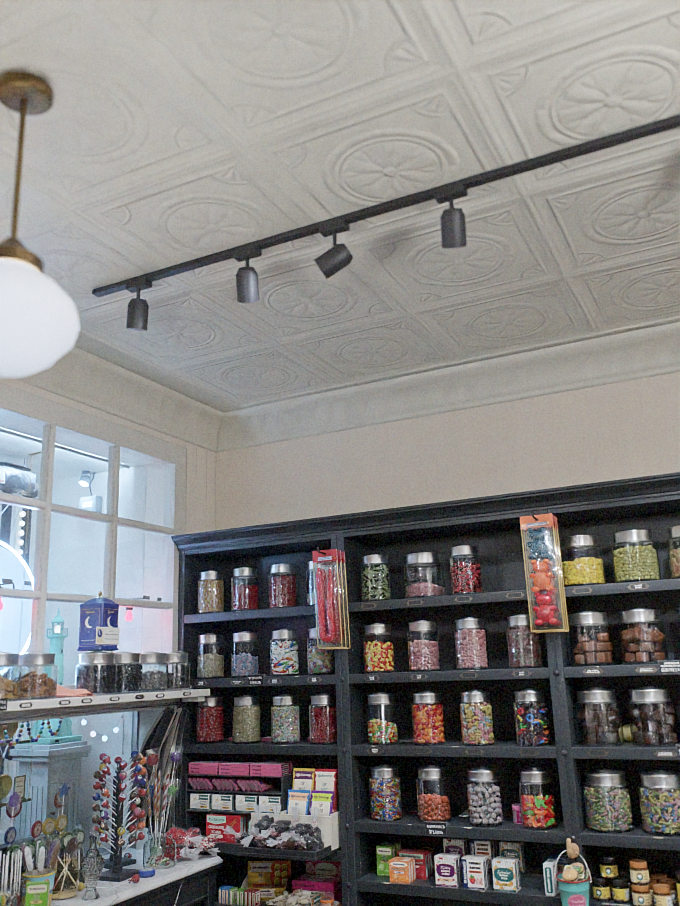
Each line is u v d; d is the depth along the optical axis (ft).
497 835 10.288
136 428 12.968
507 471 12.338
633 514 11.149
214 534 12.979
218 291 9.835
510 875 10.160
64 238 8.539
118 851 10.827
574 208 8.328
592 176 7.743
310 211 8.168
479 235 8.762
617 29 5.972
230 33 5.868
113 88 6.378
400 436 13.270
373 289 9.947
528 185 7.870
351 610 11.853
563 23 5.882
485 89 6.539
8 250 5.733
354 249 8.954
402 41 6.007
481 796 10.522
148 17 5.702
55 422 11.417
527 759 11.292
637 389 11.736
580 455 11.897
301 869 12.409
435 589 11.532
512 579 11.924
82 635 10.986
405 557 12.748
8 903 9.116
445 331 11.281
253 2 5.594
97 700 10.473
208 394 13.447
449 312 10.662
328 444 13.846
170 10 5.657
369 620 12.544
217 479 14.729
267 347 11.549
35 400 11.144
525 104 6.746
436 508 11.408
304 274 9.512
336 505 13.524
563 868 10.217
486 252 9.133
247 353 11.769
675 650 10.758
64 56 6.041
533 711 10.498
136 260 9.033
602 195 8.109
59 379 11.466
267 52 6.054
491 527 11.791
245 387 13.204
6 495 10.477
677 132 7.177
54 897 9.959
